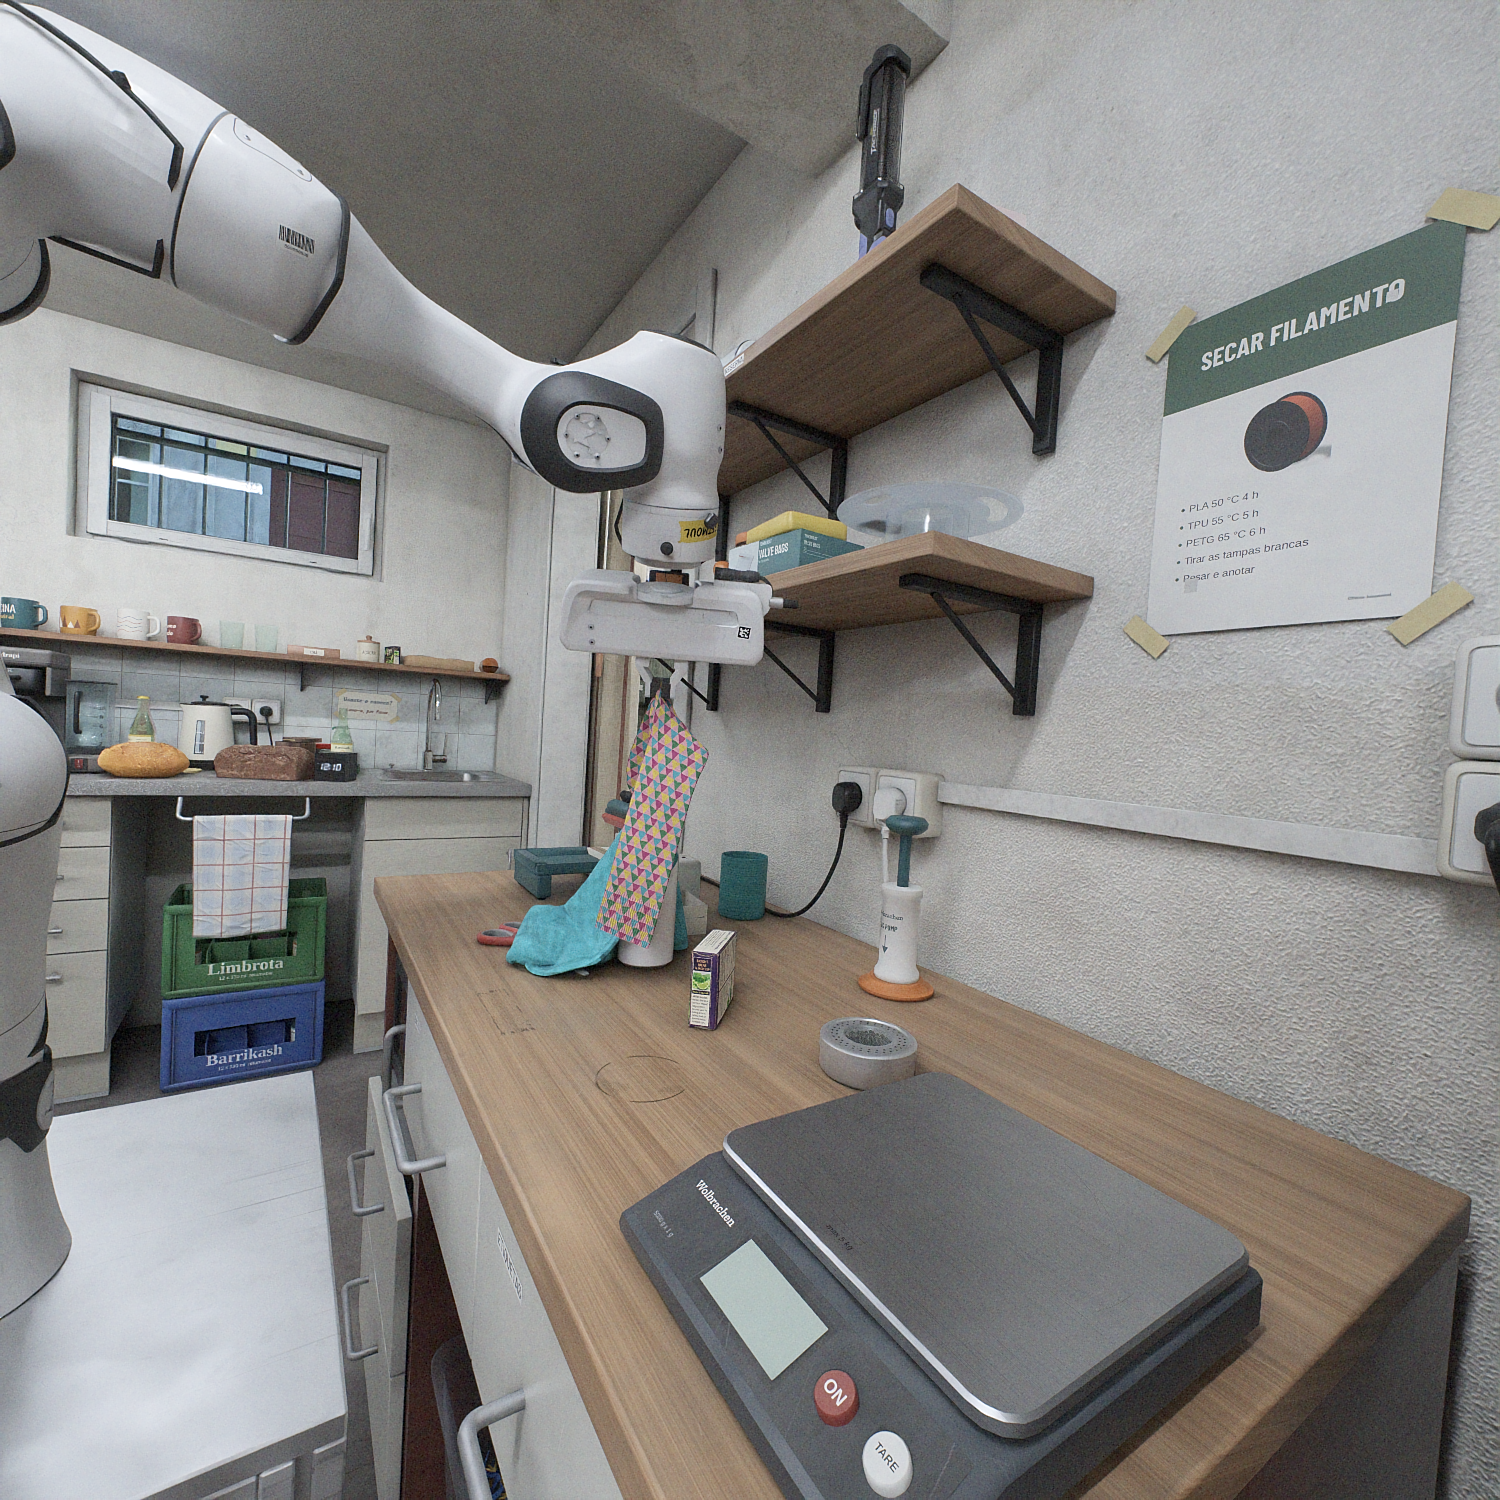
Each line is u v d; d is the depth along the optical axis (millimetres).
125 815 2070
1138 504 723
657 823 724
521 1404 409
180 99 408
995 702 863
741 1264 338
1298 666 603
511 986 741
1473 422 518
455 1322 895
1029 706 807
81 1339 421
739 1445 279
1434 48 542
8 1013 438
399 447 2718
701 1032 658
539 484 2564
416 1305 869
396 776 2672
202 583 2426
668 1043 630
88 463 2323
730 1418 290
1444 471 530
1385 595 554
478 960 814
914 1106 459
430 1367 882
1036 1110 553
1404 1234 432
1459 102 530
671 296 1676
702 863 1462
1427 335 537
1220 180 668
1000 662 859
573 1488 342
